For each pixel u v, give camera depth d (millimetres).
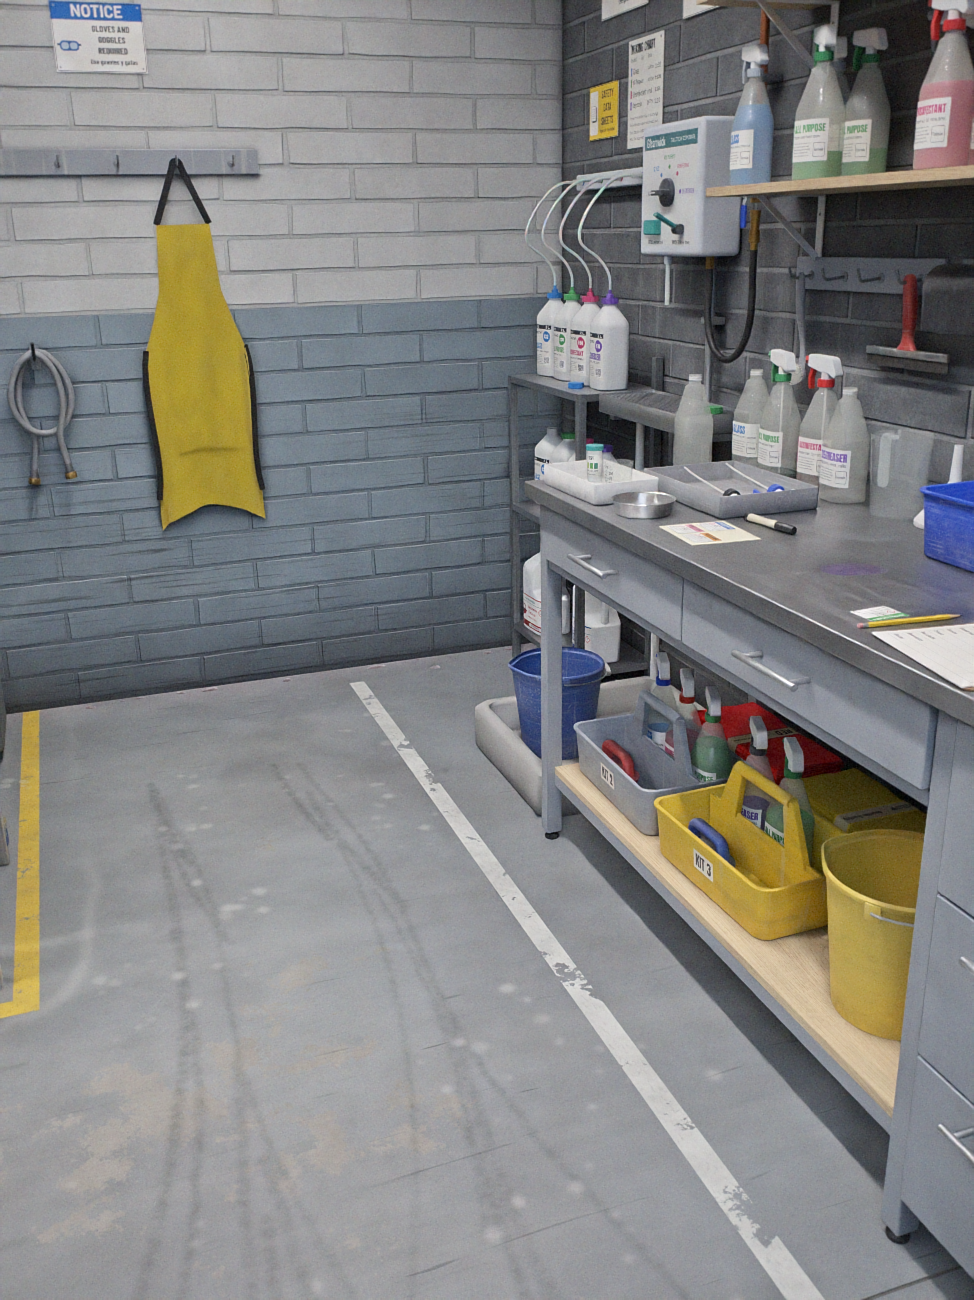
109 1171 1939
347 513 4013
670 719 2625
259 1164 1946
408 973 2443
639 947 2514
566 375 3656
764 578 1910
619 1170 1917
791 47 2672
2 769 3437
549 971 2439
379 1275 1733
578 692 3264
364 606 4139
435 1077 2139
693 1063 2160
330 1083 2129
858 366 2595
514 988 2386
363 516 4035
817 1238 1780
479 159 3800
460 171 3791
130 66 3391
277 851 2942
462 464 4097
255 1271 1744
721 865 2239
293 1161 1951
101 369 3614
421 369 3946
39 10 3281
